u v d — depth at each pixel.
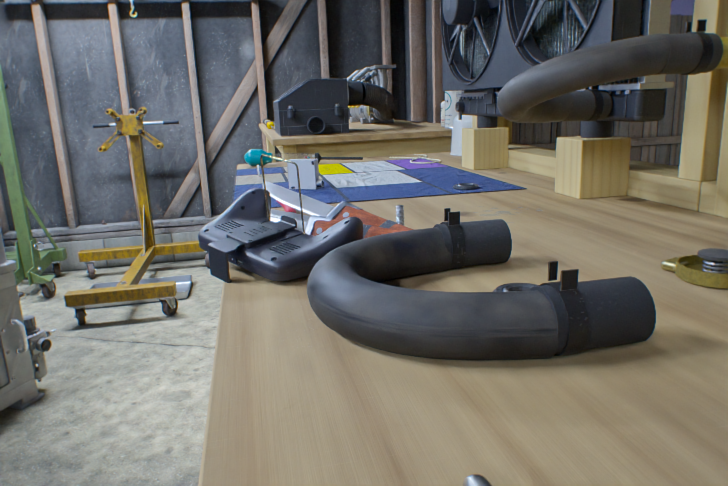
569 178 0.844
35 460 1.599
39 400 1.935
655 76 0.712
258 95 3.580
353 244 0.454
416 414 0.279
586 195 0.825
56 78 3.331
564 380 0.306
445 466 0.239
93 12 3.290
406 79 3.705
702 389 0.291
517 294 0.327
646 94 0.714
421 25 3.215
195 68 3.390
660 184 0.769
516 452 0.246
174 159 3.568
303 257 0.488
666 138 6.842
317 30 3.563
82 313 2.575
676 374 0.307
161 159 3.552
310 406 0.290
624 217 0.694
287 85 3.601
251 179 1.190
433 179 1.079
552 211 0.748
